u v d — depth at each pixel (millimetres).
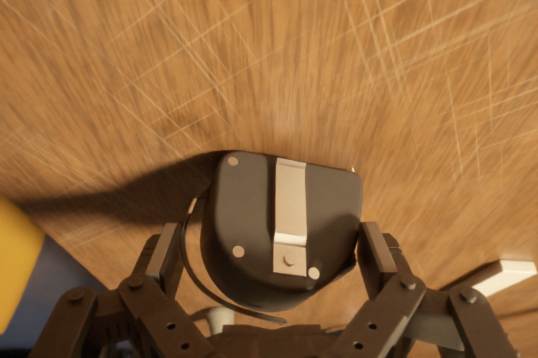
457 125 185
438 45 147
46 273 2528
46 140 190
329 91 165
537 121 183
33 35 141
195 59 150
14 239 538
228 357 123
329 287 383
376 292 161
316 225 186
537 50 149
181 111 174
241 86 162
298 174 194
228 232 172
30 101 168
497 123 184
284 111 174
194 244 294
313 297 410
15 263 539
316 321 494
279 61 151
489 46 148
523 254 319
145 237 282
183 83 160
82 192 229
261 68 154
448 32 142
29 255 562
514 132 190
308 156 203
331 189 199
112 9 133
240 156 194
